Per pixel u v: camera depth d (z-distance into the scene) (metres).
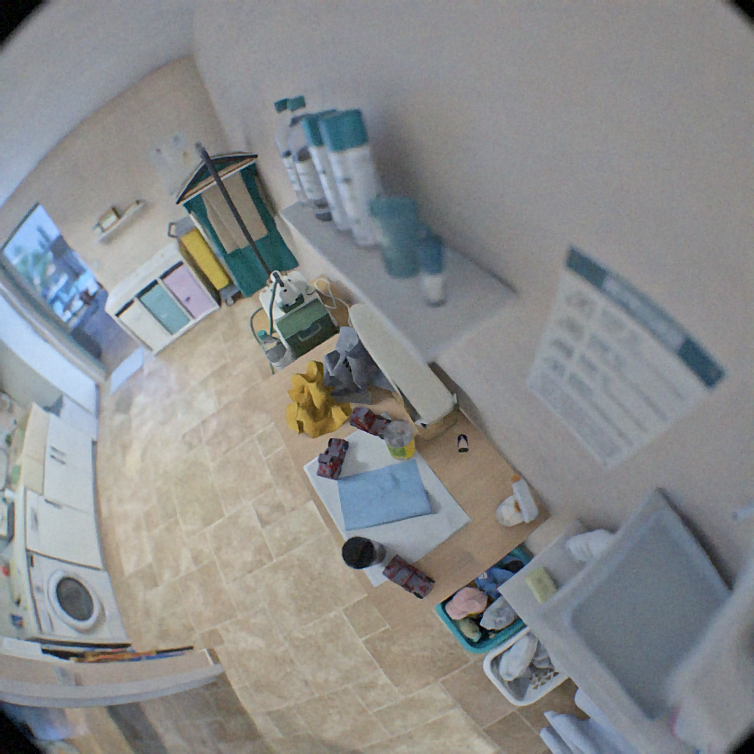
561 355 0.387
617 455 0.367
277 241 1.896
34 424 1.440
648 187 0.157
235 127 1.403
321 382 0.974
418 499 0.751
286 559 1.517
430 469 0.807
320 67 0.391
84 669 0.394
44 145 0.770
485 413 0.766
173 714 0.869
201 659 1.068
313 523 1.614
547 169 0.236
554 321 0.364
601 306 0.279
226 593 1.427
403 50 0.245
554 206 0.260
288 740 0.851
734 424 0.167
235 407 2.147
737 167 0.075
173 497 1.827
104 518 1.795
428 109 0.302
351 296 1.363
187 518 1.727
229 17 0.435
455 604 1.037
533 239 0.316
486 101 0.230
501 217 0.339
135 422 2.289
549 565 0.536
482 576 1.110
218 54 0.753
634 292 0.230
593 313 0.295
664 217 0.160
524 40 0.140
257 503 1.726
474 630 0.964
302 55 0.395
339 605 1.343
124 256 2.136
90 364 2.586
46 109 0.411
